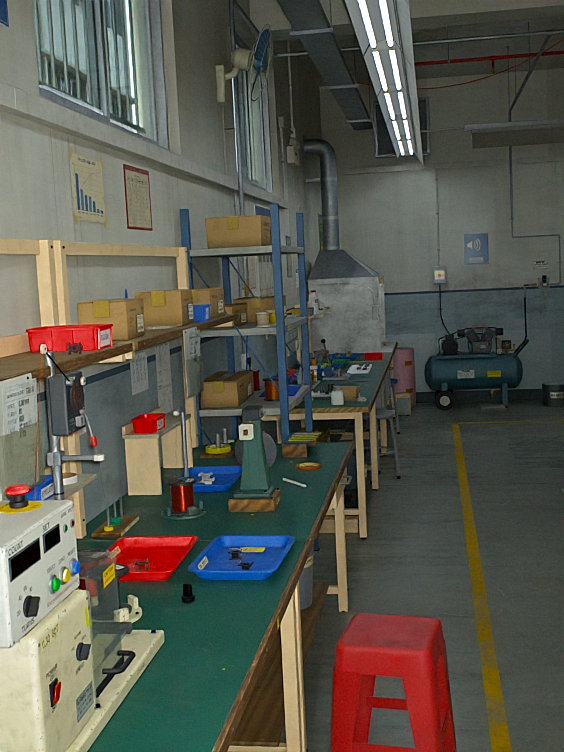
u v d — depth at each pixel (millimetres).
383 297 9238
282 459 3874
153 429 3368
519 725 3123
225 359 5155
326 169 8641
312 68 9151
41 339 2516
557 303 10000
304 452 3896
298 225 4962
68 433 2085
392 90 6106
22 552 1394
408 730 3125
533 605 4188
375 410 6413
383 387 7046
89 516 3080
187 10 4569
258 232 4266
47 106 2744
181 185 4355
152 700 1740
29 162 2705
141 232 3731
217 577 2400
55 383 2074
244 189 5626
